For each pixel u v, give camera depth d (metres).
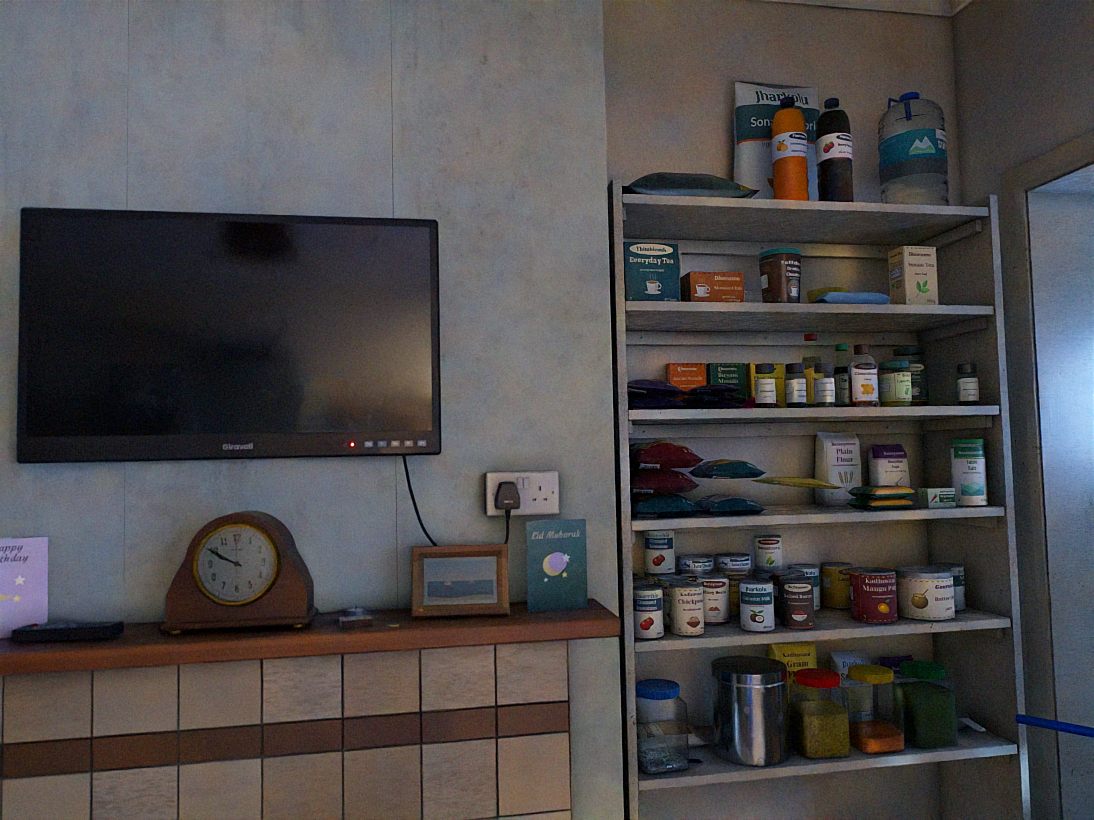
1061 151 1.870
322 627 1.397
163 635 1.360
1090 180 1.915
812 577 1.983
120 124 1.524
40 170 1.494
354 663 1.511
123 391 1.410
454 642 1.375
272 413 1.452
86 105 1.515
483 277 1.629
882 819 2.083
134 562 1.482
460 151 1.636
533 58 1.675
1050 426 1.966
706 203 1.785
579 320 1.659
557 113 1.677
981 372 1.943
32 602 1.390
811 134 2.040
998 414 1.884
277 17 1.587
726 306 1.779
